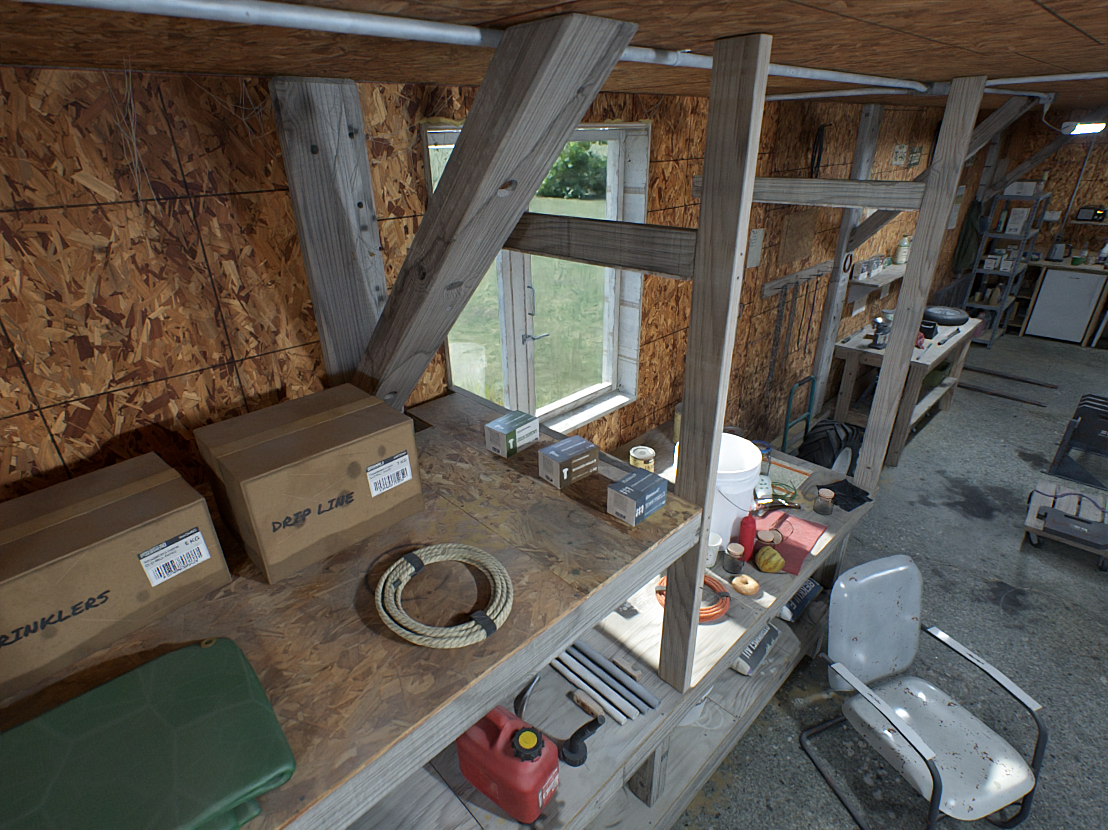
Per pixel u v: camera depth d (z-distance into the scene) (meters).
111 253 1.262
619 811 1.839
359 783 0.810
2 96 1.080
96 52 0.969
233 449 1.136
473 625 1.001
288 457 1.104
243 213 1.417
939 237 2.029
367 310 1.658
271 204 1.455
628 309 2.707
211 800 0.711
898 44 1.114
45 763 0.758
